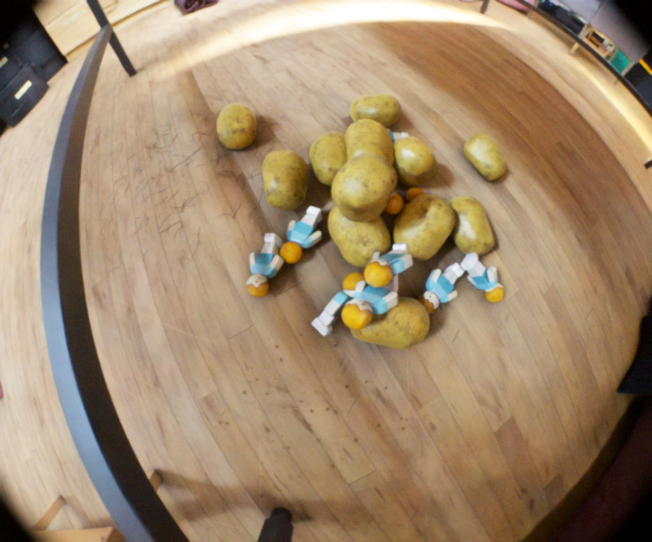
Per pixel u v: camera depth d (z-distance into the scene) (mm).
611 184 455
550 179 431
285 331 333
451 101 487
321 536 244
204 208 386
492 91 521
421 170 330
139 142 440
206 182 402
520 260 369
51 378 288
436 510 255
